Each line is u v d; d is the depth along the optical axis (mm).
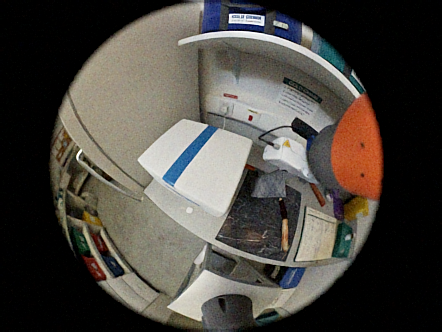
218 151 263
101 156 167
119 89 128
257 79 310
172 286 500
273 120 393
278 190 290
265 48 115
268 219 333
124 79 121
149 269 591
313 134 136
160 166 227
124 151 251
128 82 140
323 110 217
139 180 368
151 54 125
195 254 844
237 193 400
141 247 764
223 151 264
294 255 220
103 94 90
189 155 251
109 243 536
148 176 417
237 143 286
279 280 348
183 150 260
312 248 203
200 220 331
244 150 271
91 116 87
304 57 59
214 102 479
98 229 554
